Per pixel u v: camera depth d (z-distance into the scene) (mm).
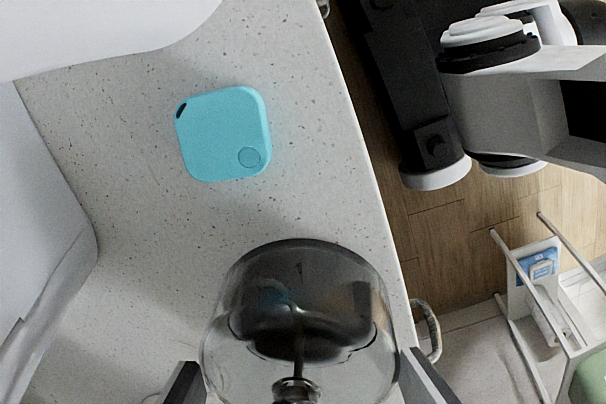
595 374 544
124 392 249
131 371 234
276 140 155
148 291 195
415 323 1325
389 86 783
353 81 964
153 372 231
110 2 56
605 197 1059
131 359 226
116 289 197
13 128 135
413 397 126
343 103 147
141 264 187
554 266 967
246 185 164
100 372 240
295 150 156
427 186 885
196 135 146
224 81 144
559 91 309
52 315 125
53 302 127
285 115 150
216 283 189
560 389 657
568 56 272
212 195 167
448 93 410
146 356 223
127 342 218
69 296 142
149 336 213
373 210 167
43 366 253
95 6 53
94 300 203
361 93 977
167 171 163
